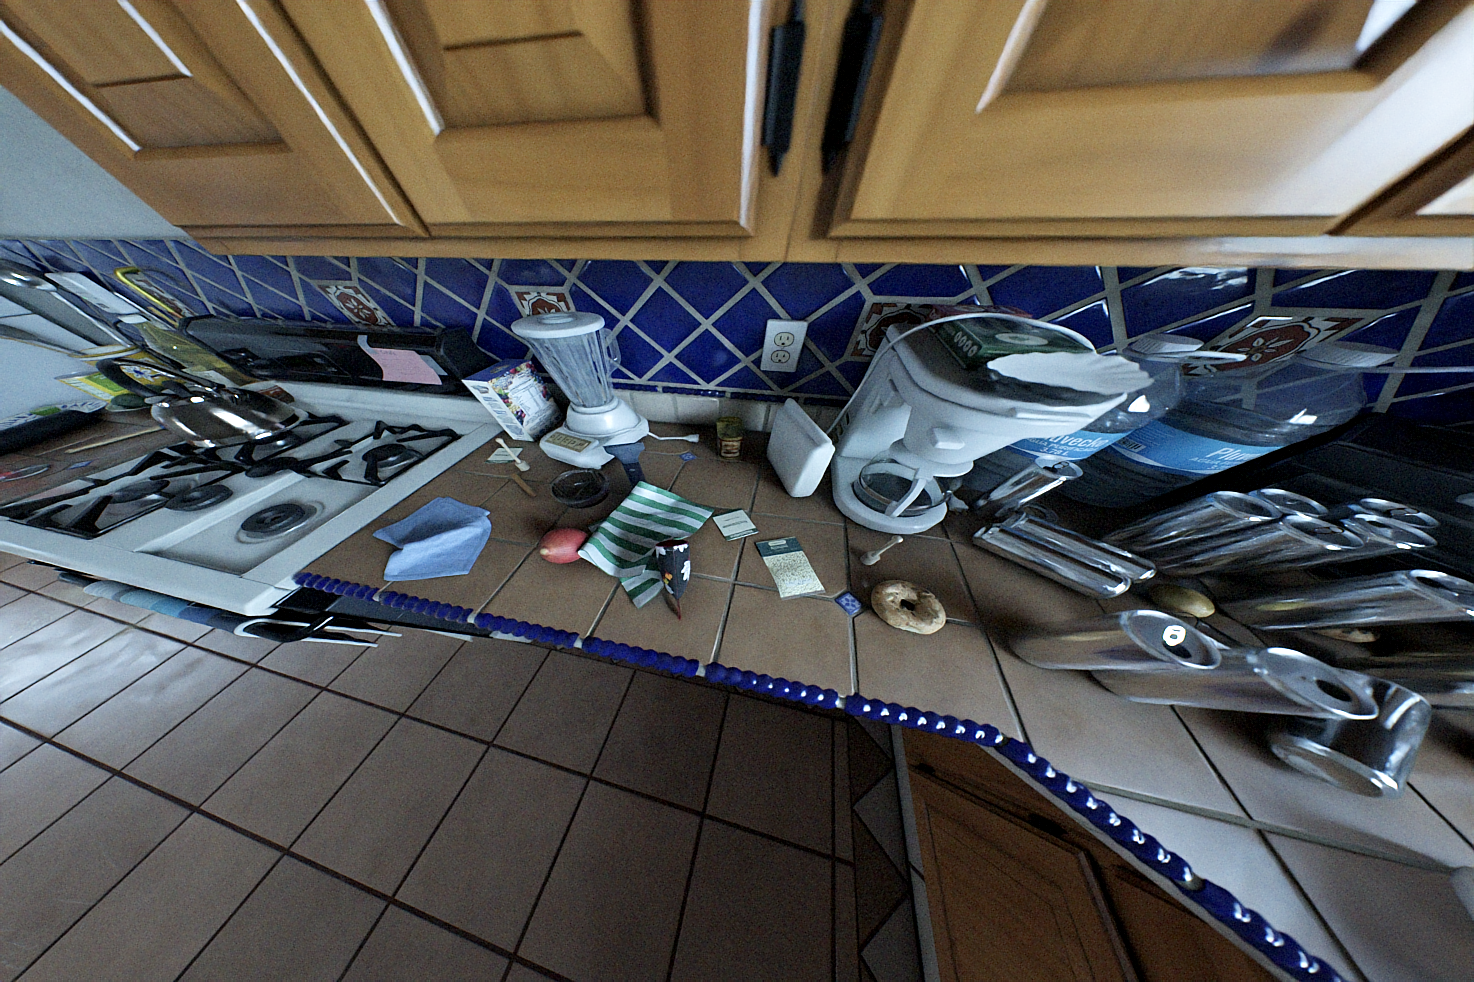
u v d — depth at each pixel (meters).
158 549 0.531
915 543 0.501
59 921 0.698
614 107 0.176
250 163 0.229
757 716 0.970
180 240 0.615
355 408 0.885
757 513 0.557
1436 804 0.278
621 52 0.158
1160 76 0.137
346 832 0.795
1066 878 0.421
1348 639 0.371
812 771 0.873
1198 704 0.284
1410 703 0.294
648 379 0.688
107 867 0.756
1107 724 0.323
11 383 0.864
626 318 0.572
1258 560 0.376
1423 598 0.292
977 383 0.283
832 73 0.157
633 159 0.186
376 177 0.225
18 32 0.198
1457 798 0.280
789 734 0.936
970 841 0.575
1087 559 0.422
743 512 0.554
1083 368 0.267
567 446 0.618
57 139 0.503
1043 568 0.431
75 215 0.620
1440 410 0.446
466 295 0.594
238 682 1.055
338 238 0.284
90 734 0.952
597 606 0.426
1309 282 0.362
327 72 0.184
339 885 0.732
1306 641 0.383
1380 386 0.435
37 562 0.551
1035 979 0.430
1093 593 0.407
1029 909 0.455
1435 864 0.254
